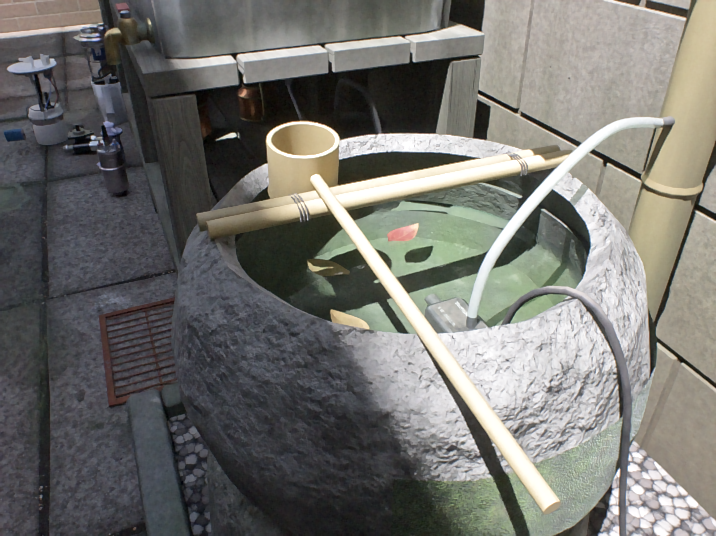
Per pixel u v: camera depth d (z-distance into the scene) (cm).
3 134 199.8
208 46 79.7
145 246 139.2
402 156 66.8
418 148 66.1
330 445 39.2
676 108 56.1
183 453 82.3
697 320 73.2
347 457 39.2
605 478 46.2
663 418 82.1
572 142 87.3
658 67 69.9
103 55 193.6
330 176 52.7
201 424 46.1
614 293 43.5
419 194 53.4
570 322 40.2
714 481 76.1
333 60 84.6
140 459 78.5
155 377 102.6
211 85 79.4
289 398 39.5
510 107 99.0
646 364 47.3
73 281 127.6
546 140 91.8
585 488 43.8
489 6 96.7
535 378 38.3
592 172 84.3
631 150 76.5
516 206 65.5
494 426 31.4
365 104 152.6
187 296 46.3
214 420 44.4
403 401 37.2
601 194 83.6
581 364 39.7
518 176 62.8
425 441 37.8
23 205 156.7
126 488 84.7
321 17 83.6
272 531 54.1
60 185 166.6
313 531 46.0
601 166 82.6
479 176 54.9
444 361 35.1
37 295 123.5
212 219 48.2
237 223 47.6
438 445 38.0
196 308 45.0
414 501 39.3
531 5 88.0
